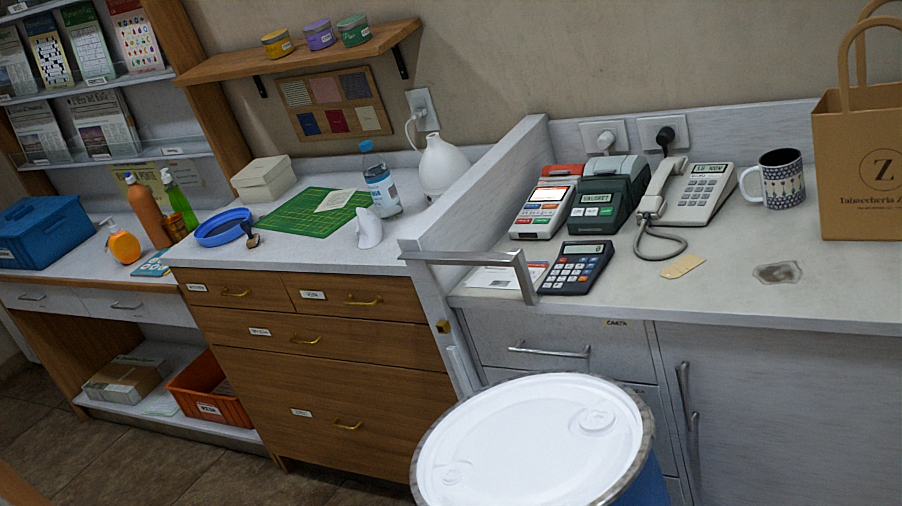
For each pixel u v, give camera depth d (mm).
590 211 1987
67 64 3088
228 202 3162
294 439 2939
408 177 2532
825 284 1581
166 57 2852
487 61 2240
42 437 4002
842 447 1677
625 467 1568
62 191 3741
